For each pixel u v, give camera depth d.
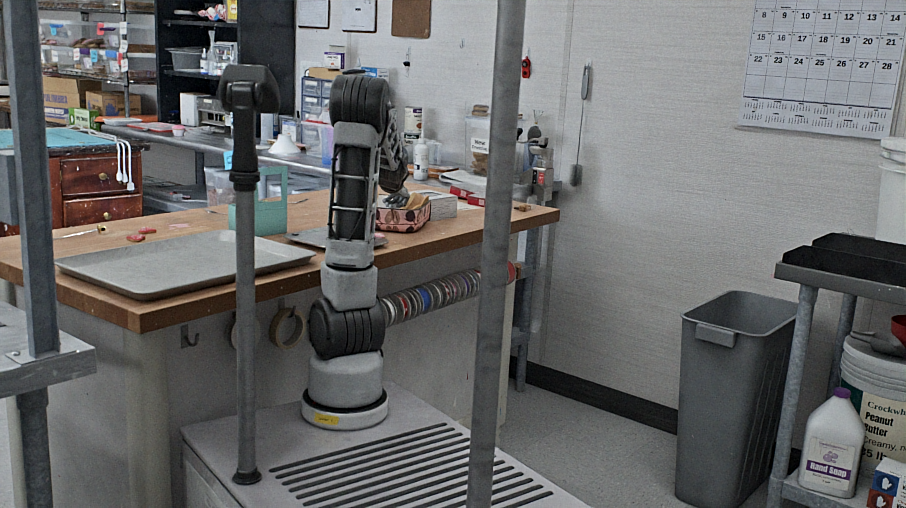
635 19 3.122
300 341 2.070
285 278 1.806
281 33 4.221
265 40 4.156
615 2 3.162
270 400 2.026
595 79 3.265
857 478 2.369
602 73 3.242
